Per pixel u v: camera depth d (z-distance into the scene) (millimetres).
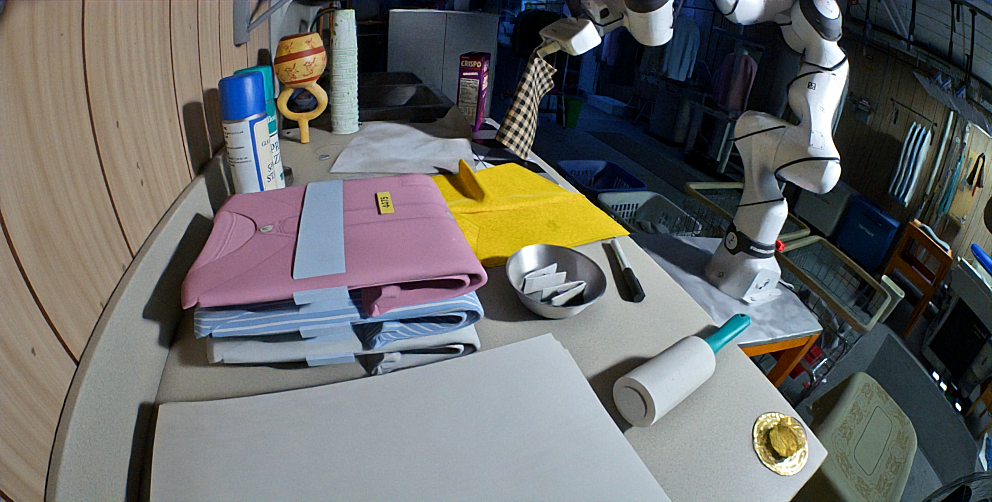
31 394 71
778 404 306
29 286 93
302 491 174
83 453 98
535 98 778
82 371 133
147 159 284
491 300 424
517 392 266
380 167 713
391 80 1853
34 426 63
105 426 137
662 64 3322
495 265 480
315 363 288
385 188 406
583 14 683
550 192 679
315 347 292
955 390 934
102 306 190
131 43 208
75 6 96
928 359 1306
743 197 654
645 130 5036
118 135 219
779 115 1626
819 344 1018
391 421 232
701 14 4112
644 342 386
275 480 174
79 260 162
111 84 191
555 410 255
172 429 175
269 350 279
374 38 3047
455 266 302
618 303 440
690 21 3104
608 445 230
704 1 3980
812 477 613
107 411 147
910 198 1881
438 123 994
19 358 68
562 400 263
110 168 211
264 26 719
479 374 278
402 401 248
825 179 475
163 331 273
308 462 192
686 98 4353
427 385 263
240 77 338
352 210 357
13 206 76
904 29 1049
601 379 339
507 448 225
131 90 230
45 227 116
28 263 94
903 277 2041
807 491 620
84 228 171
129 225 249
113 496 110
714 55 4126
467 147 818
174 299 309
